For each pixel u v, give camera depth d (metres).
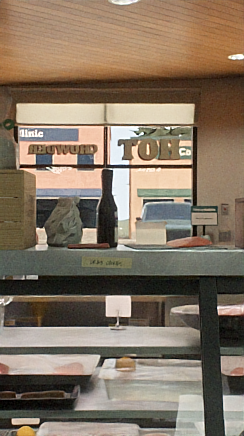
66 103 6.805
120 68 6.180
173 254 1.778
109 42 5.256
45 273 1.777
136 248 1.780
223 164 6.820
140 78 6.660
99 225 1.900
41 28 4.814
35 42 5.182
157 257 1.778
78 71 6.240
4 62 5.798
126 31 4.967
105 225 1.891
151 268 1.778
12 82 6.636
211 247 1.836
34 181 1.979
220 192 6.821
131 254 1.777
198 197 6.820
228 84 6.820
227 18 4.755
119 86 6.819
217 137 6.820
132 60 5.884
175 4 4.389
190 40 5.298
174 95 6.806
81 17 4.586
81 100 6.805
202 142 6.820
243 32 5.140
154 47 5.466
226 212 6.816
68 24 4.738
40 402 1.845
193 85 6.820
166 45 5.418
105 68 6.156
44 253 1.777
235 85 6.820
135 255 1.778
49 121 6.805
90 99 6.805
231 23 4.883
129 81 6.786
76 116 6.805
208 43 5.416
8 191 1.780
